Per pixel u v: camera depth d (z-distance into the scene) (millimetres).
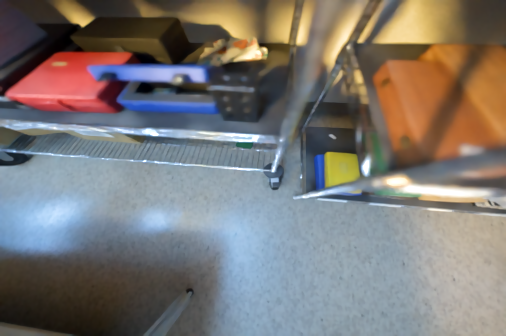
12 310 585
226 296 580
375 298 561
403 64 256
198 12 520
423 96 221
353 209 706
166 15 538
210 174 814
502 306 539
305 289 581
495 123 199
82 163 876
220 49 448
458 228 655
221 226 694
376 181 204
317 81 755
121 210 745
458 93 221
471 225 658
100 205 760
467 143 183
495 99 218
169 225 704
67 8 545
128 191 788
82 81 323
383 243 640
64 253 668
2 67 336
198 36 598
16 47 351
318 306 557
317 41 124
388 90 250
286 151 862
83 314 572
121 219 725
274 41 589
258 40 591
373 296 564
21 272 641
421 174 149
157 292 593
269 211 716
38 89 316
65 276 629
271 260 627
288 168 813
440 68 248
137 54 407
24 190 813
